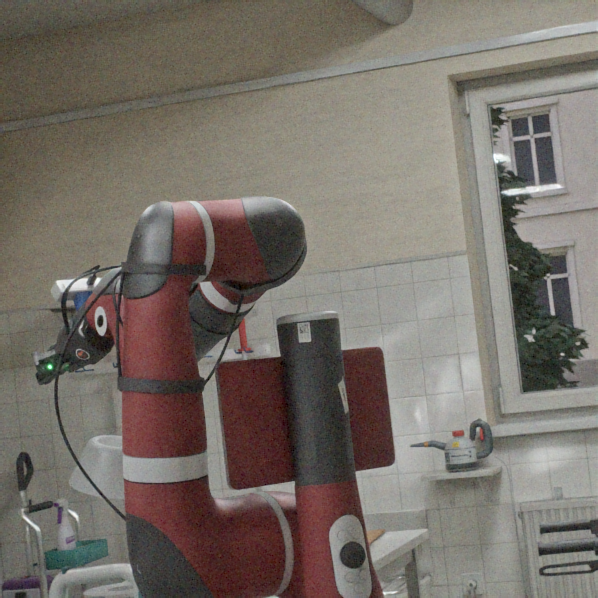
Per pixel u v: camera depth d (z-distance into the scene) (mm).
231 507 1942
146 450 1869
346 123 6169
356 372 2025
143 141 6439
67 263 6542
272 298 6260
